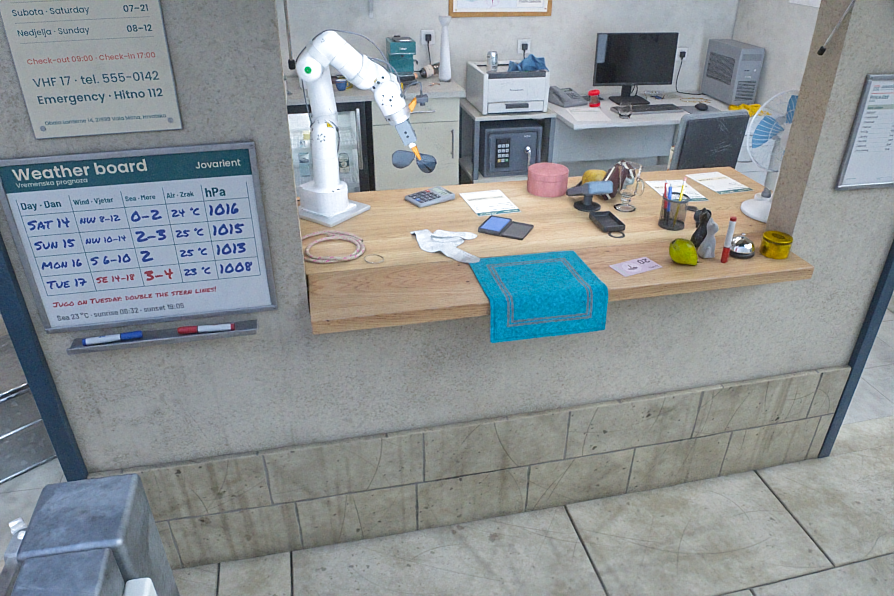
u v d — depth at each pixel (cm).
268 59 136.8
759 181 422.7
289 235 157.1
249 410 179.3
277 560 203.8
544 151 435.7
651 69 412.7
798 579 197.8
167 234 149.7
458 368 187.9
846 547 208.0
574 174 468.5
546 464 212.2
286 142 146.1
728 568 201.7
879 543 209.1
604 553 207.0
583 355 195.7
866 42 165.1
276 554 205.8
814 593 193.4
